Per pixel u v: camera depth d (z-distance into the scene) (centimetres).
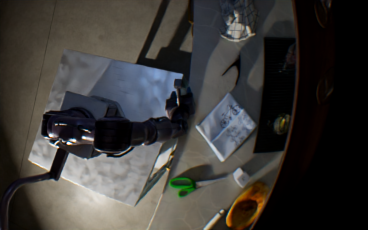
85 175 95.2
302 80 26.7
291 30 59.1
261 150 56.6
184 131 60.3
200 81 81.8
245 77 70.5
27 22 268.3
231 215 51.1
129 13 205.8
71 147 84.4
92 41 219.2
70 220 178.8
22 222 202.7
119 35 206.1
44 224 190.1
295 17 30.8
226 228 51.5
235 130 66.5
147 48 189.2
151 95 90.4
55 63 234.7
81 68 111.2
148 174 81.0
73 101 89.3
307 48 26.9
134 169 84.8
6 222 60.1
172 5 185.0
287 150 24.7
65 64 116.4
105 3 221.6
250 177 55.7
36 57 249.0
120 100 97.1
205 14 86.5
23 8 277.4
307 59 26.5
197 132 76.8
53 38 243.6
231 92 72.8
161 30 185.9
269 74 63.4
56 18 248.1
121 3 212.5
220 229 53.2
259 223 20.5
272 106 59.1
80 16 233.0
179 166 76.5
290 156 23.3
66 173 100.2
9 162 232.5
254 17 70.0
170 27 182.0
